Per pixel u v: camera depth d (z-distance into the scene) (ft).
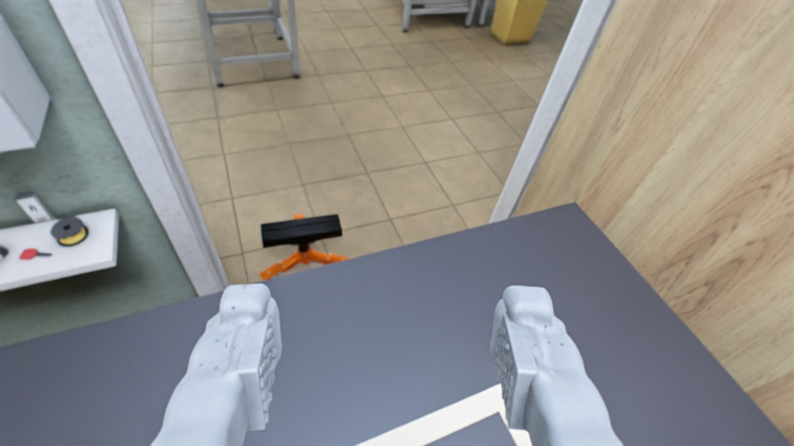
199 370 0.358
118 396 1.610
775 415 2.237
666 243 2.736
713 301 2.485
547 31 11.336
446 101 8.365
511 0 9.734
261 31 9.652
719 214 2.366
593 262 2.319
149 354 1.733
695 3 2.289
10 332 3.012
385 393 1.724
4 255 2.196
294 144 6.981
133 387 1.639
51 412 1.546
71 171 2.263
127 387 1.636
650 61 2.622
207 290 3.438
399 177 6.681
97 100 2.037
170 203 2.631
